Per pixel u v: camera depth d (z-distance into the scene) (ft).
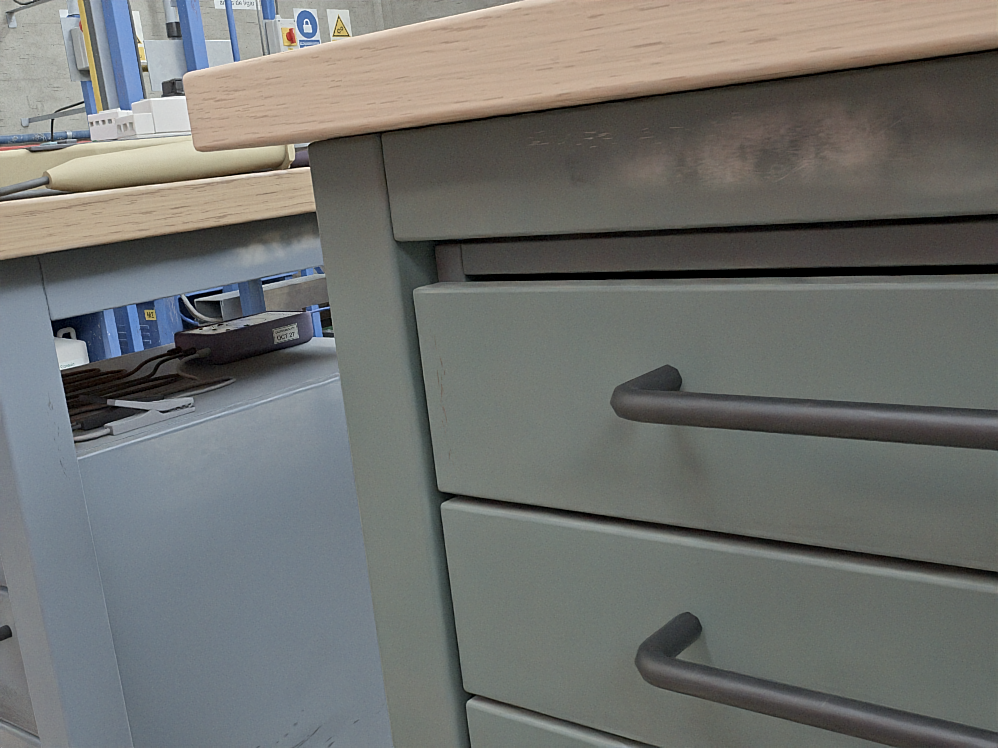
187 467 2.605
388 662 1.546
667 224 1.122
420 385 1.414
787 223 1.049
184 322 16.127
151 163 2.178
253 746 2.789
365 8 19.033
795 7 0.889
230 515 2.706
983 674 1.026
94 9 8.018
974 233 0.998
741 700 1.052
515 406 1.306
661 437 1.188
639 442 1.207
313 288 9.225
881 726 0.970
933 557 1.031
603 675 1.315
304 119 1.265
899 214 0.977
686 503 1.187
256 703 2.791
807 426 0.948
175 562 2.590
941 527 1.020
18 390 2.077
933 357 0.989
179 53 9.110
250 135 1.329
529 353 1.275
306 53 1.240
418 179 1.315
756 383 1.104
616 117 1.130
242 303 8.562
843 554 1.115
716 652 1.207
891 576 1.062
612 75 1.006
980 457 0.983
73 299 2.158
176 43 9.084
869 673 1.098
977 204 0.934
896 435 0.902
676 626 1.190
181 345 3.408
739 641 1.185
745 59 0.924
